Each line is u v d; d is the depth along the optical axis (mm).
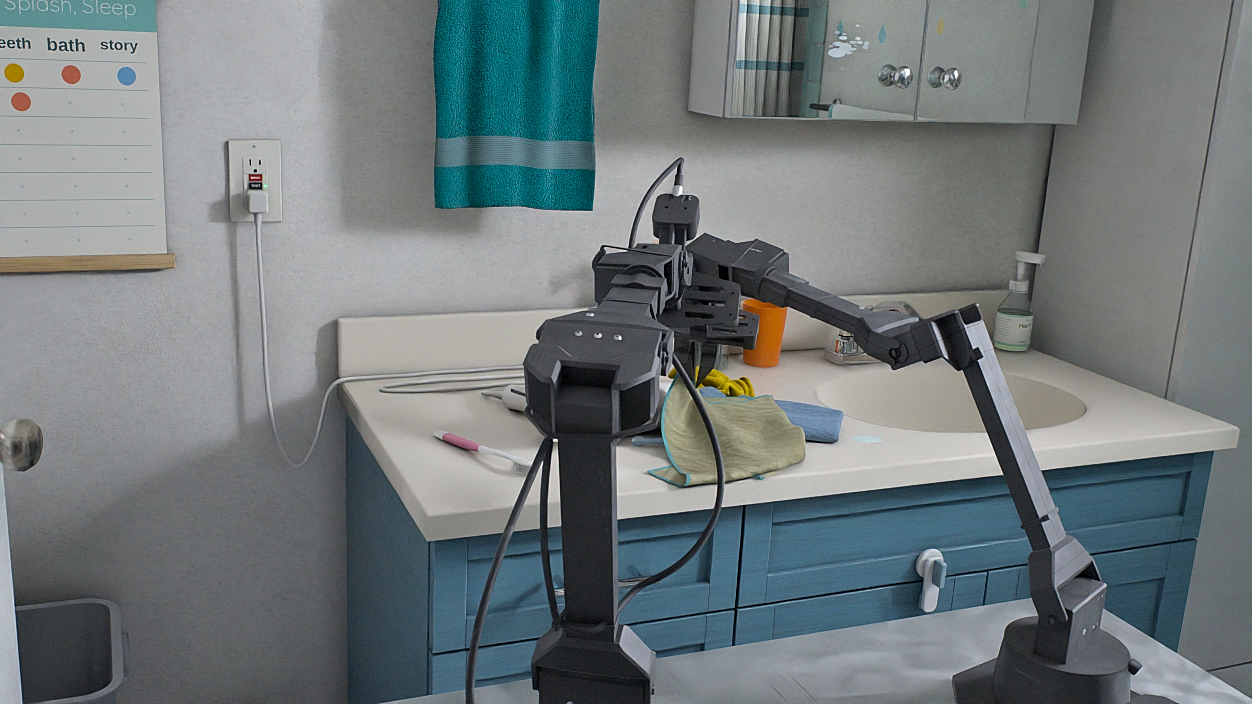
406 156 1804
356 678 1906
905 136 2129
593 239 1952
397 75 1769
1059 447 1703
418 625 1486
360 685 1876
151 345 1734
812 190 2084
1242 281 2004
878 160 2120
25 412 1692
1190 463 1847
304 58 1714
